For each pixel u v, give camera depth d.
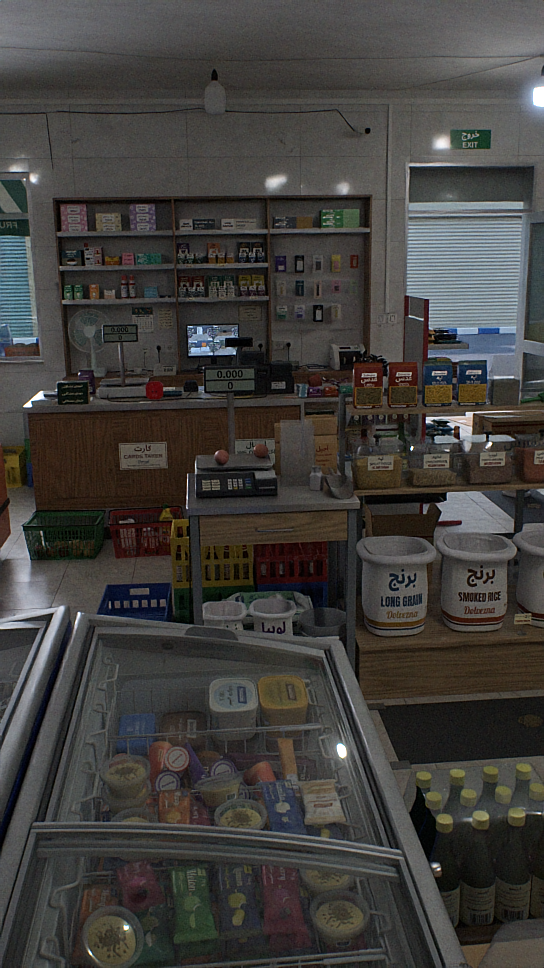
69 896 1.519
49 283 6.985
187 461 5.498
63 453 5.412
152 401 5.413
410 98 6.876
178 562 4.059
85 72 6.042
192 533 3.269
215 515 3.251
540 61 5.911
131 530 5.208
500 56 5.747
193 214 6.939
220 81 6.429
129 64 5.819
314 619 3.636
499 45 5.444
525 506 6.198
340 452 3.759
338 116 6.862
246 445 5.502
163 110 6.733
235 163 6.882
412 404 3.641
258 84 6.563
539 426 3.939
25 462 7.167
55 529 5.178
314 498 3.326
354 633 3.436
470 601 3.504
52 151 6.736
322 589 4.398
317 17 4.750
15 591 4.756
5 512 5.301
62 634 2.085
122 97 6.682
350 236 7.095
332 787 1.731
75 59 5.646
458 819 1.724
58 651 2.020
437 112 6.922
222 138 6.824
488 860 1.597
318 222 7.044
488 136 7.000
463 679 3.545
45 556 5.299
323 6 4.542
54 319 7.061
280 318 7.142
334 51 5.544
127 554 5.295
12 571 5.065
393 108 6.884
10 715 1.714
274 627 3.453
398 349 7.384
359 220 7.069
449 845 1.591
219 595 4.353
